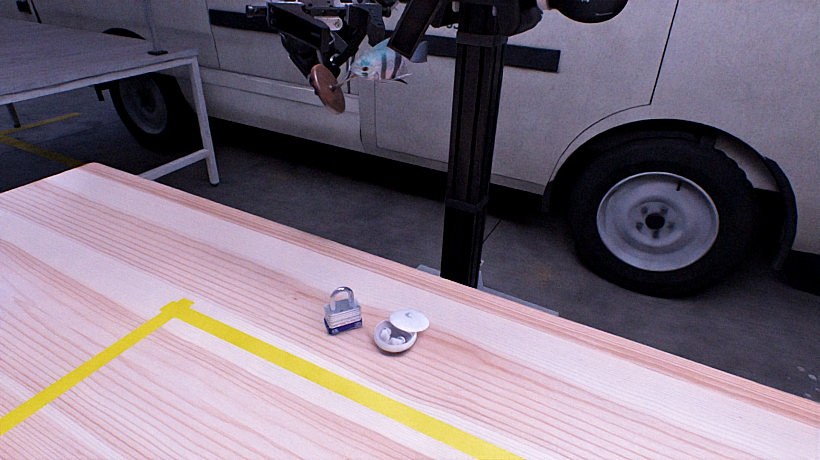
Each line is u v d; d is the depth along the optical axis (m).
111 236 0.857
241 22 2.282
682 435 0.541
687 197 1.766
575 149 1.827
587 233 1.957
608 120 1.726
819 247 1.653
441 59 1.915
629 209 1.867
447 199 0.904
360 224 2.396
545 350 0.648
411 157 2.210
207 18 2.387
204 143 2.580
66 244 0.831
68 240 0.842
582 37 1.642
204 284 0.748
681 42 1.517
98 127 3.458
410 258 2.153
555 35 1.679
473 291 0.753
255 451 0.509
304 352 0.632
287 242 0.858
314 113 2.339
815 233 1.625
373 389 0.584
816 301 1.974
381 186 2.771
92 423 0.532
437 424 0.544
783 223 1.689
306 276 0.774
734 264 1.752
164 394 0.568
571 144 1.826
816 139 1.491
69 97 4.051
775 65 1.438
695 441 0.535
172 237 0.860
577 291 1.984
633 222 1.893
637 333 1.778
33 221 0.893
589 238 1.963
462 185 0.877
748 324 1.840
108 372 0.594
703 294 1.992
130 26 2.684
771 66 1.443
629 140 1.786
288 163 3.012
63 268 0.772
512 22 0.692
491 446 0.522
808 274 2.139
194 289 0.737
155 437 0.519
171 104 2.820
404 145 2.189
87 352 0.621
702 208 1.760
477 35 0.748
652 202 1.827
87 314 0.682
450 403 0.569
